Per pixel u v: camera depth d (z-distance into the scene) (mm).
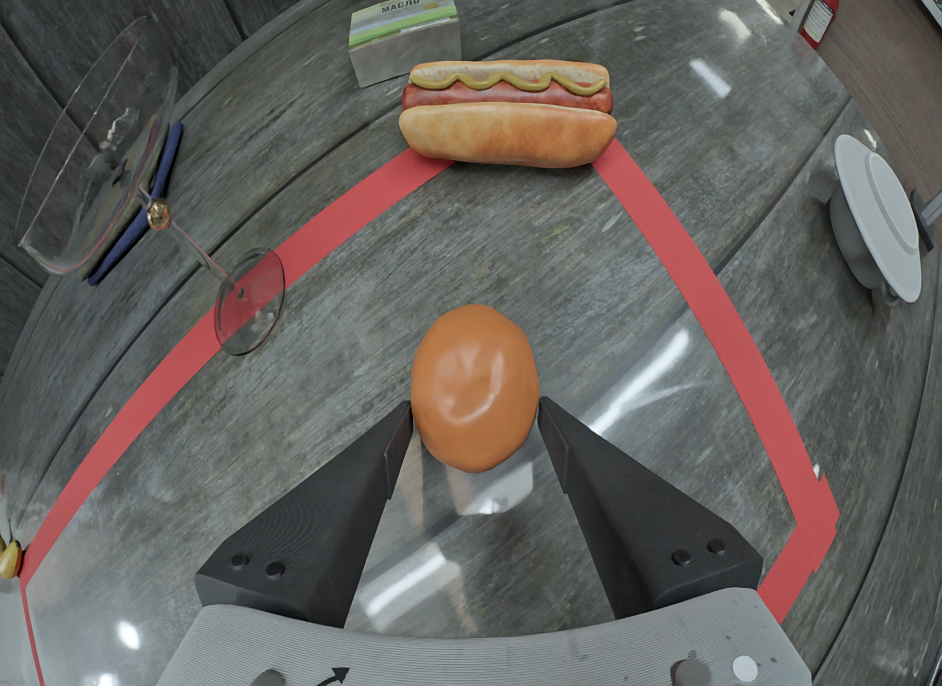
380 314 212
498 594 161
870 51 774
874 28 687
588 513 92
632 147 238
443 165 242
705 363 187
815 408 169
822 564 137
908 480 133
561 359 195
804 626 128
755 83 263
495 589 162
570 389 190
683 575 54
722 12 307
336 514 80
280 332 214
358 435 191
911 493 129
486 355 144
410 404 166
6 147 139
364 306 214
